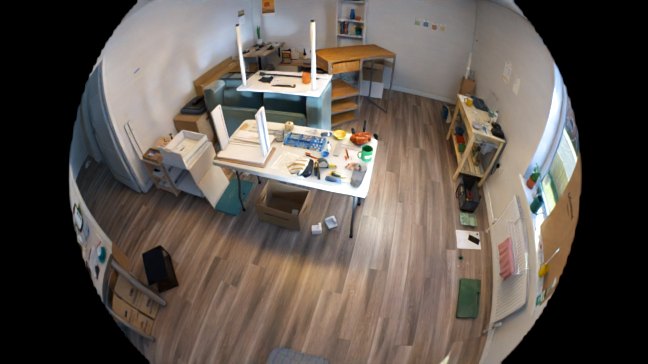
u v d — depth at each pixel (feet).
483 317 4.870
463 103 8.360
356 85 13.639
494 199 7.287
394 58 9.796
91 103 4.980
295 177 5.475
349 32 12.003
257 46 13.087
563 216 2.984
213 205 7.741
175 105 8.994
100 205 7.378
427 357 4.363
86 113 6.879
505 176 6.672
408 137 10.595
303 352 4.733
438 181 8.727
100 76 3.939
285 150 6.117
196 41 8.831
